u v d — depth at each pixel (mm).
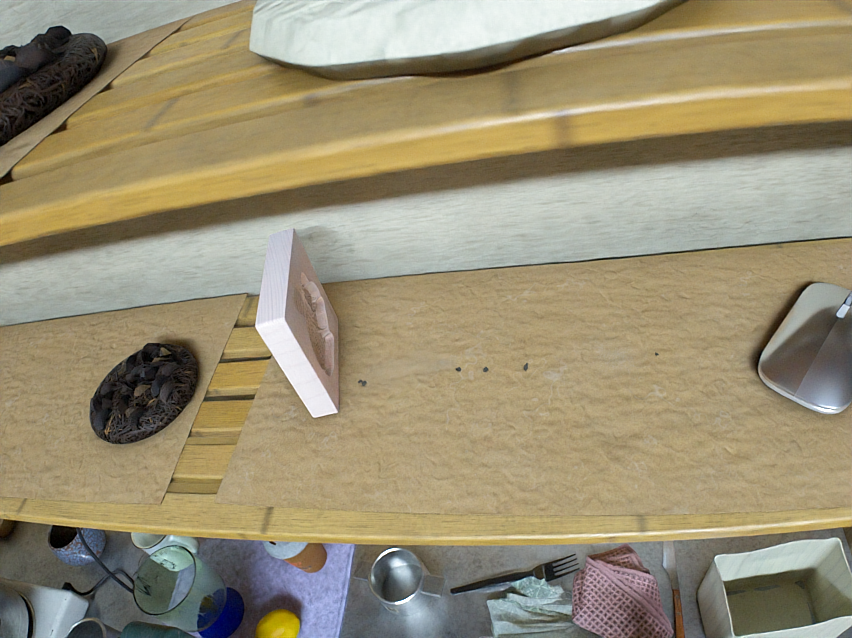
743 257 416
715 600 602
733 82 119
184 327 516
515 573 767
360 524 336
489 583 768
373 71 161
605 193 424
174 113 192
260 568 865
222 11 314
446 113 137
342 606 794
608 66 137
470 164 418
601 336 395
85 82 268
